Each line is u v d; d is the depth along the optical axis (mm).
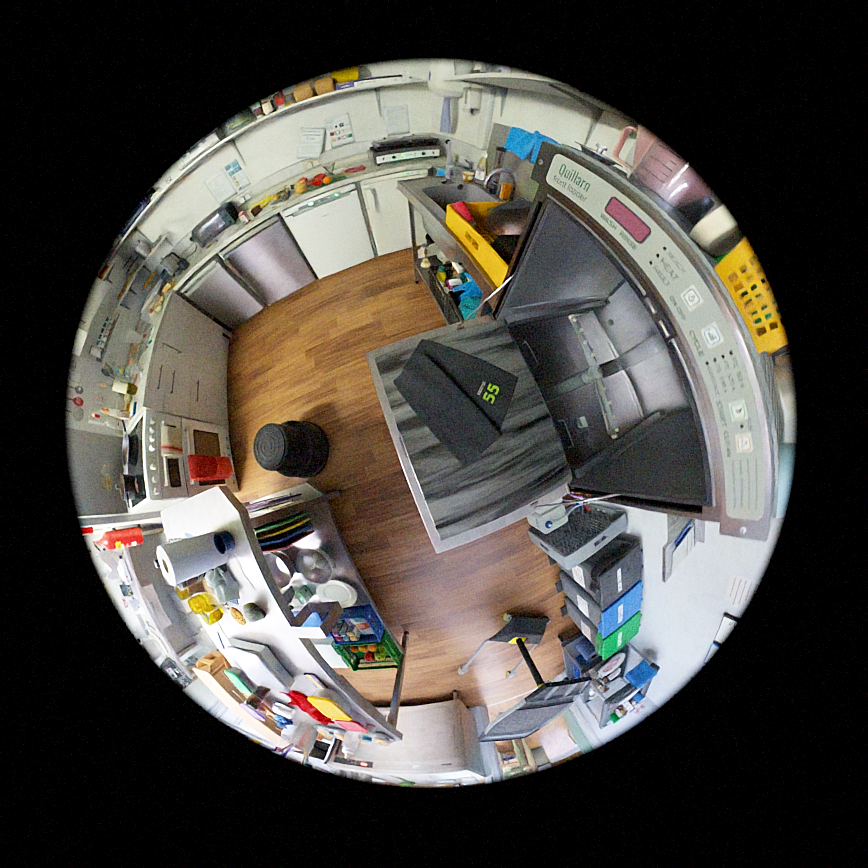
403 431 501
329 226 1127
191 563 278
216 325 1335
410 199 758
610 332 627
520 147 388
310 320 1577
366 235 1368
